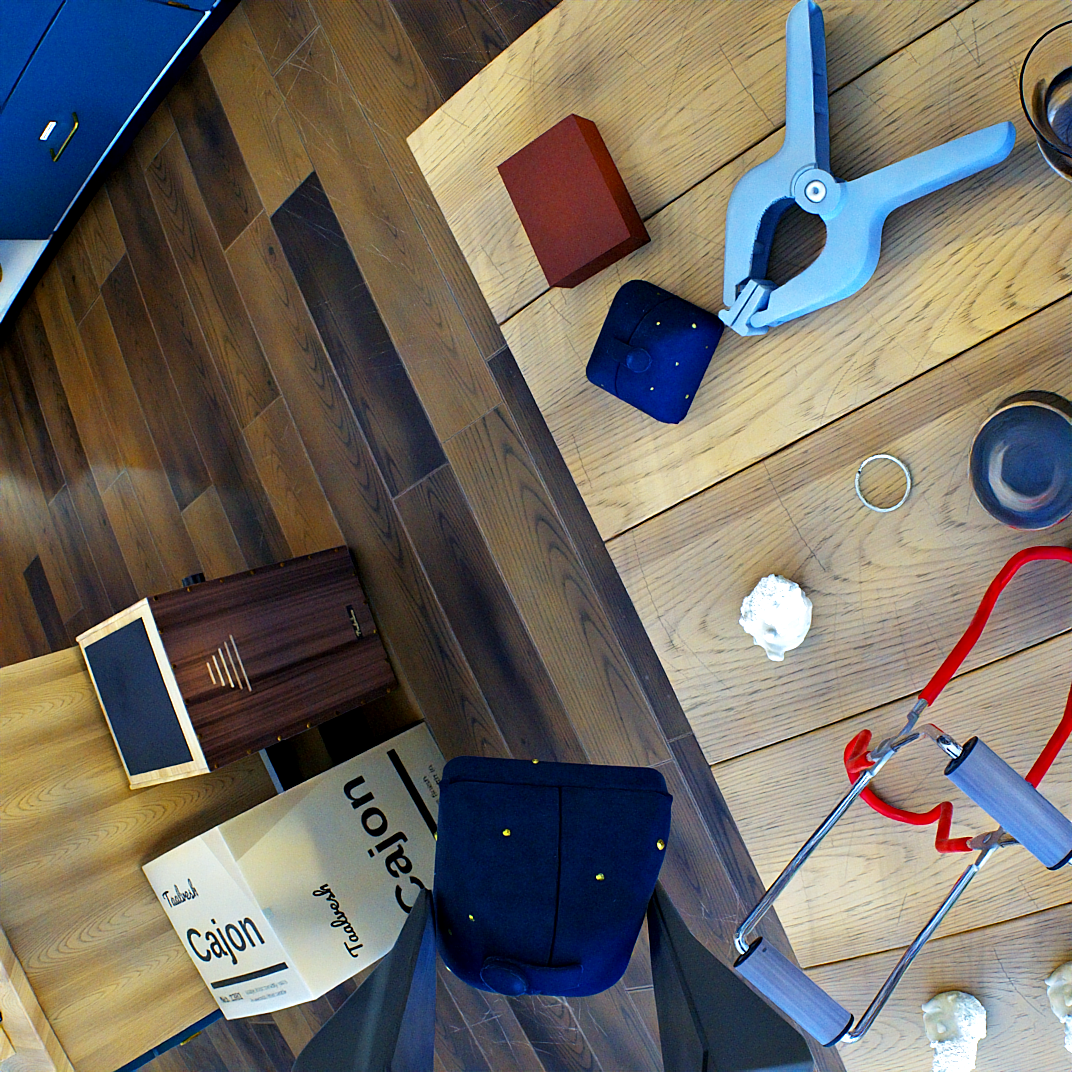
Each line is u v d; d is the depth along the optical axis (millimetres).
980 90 389
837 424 467
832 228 418
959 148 372
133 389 2158
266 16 1708
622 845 219
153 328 2072
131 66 1684
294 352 1812
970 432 428
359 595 1787
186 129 1900
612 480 548
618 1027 1664
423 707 1785
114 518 2305
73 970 1431
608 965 221
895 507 454
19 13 1388
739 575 513
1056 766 427
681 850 1513
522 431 1542
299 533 1894
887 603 468
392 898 1527
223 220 1872
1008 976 454
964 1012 455
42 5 1400
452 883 219
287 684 1589
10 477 2641
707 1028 176
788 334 472
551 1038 1770
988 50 382
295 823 1473
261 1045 2454
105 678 1552
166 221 1985
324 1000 2200
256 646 1563
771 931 1440
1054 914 435
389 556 1762
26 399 2500
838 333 457
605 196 489
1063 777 425
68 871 1512
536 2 1372
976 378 421
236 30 1764
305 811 1499
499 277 566
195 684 1445
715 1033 175
